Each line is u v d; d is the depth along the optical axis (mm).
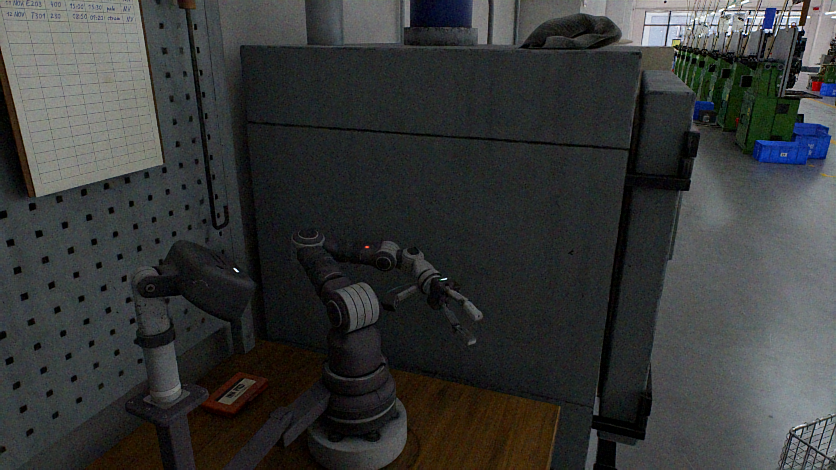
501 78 944
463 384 1171
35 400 761
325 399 861
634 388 1071
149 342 526
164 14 885
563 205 976
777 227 4634
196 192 1002
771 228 4608
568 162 949
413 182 1063
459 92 976
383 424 900
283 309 1281
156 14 870
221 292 521
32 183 690
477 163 1006
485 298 1088
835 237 4411
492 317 1096
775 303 3291
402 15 1913
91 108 751
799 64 7150
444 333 1147
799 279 3626
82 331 817
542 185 977
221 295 522
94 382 848
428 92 996
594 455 1822
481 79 956
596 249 980
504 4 3391
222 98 1035
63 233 769
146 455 913
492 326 1103
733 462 2047
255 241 1319
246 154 1247
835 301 3324
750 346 2825
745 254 4041
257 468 888
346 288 856
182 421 576
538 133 951
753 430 2216
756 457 2072
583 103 910
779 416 2300
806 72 27866
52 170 710
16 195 703
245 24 1188
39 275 744
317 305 1242
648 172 937
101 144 772
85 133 747
